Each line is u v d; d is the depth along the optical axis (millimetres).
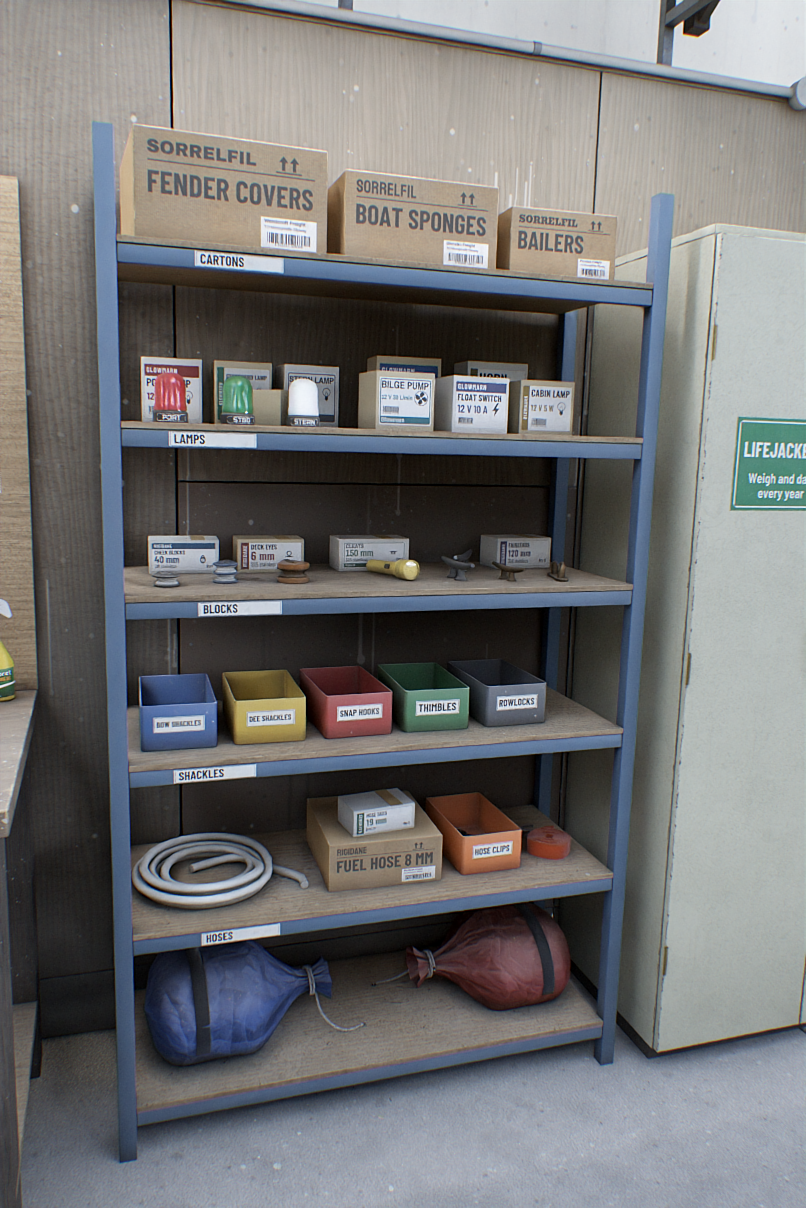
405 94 2166
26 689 2105
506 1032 2172
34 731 2146
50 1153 1925
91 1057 2227
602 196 2358
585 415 2444
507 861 2158
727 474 1997
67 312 2022
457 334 2300
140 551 2152
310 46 2084
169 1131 1996
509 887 2082
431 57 2170
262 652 2281
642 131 2362
